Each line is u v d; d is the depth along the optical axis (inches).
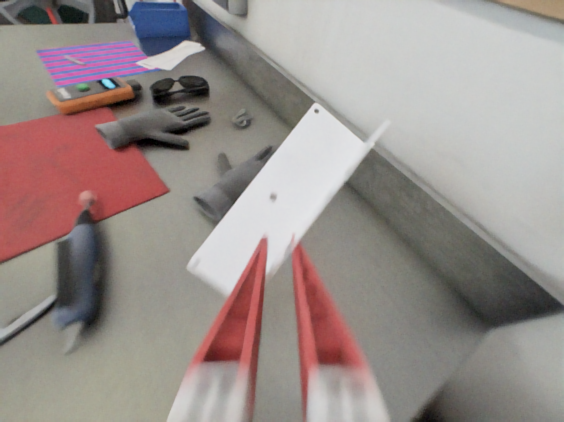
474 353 16.31
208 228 15.00
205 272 7.27
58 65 25.23
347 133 7.55
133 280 12.48
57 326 10.81
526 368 13.73
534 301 11.12
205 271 7.27
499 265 11.84
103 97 21.00
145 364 10.34
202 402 2.32
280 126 23.18
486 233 13.01
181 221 15.08
